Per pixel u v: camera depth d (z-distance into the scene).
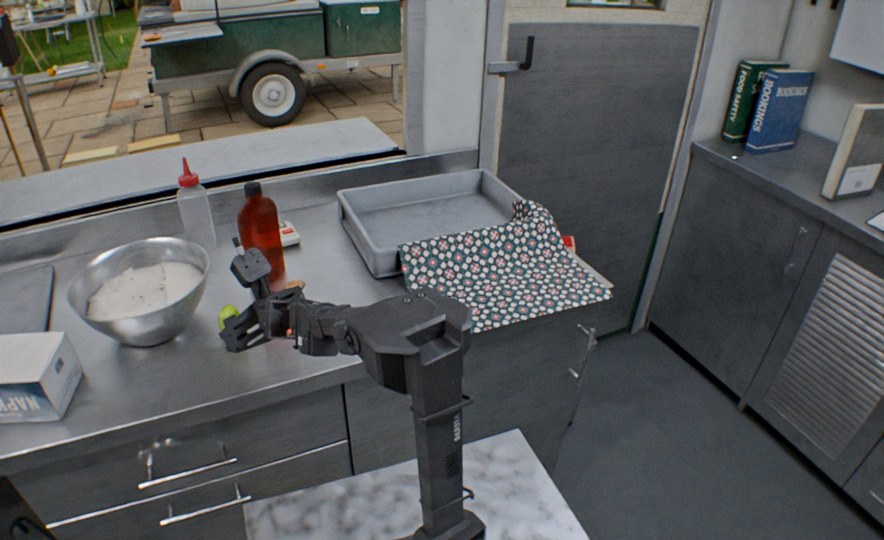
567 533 0.748
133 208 1.165
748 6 1.652
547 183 1.685
